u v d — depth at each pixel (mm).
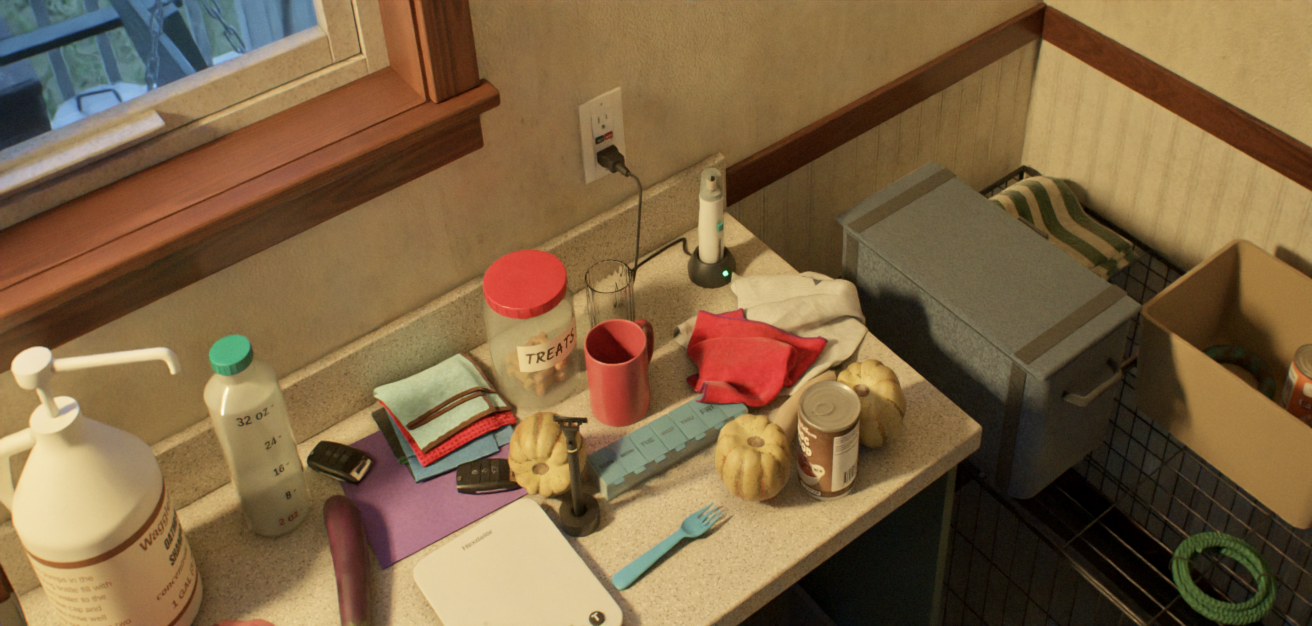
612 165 1790
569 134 1770
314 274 1614
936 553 1832
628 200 1887
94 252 1411
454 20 1553
